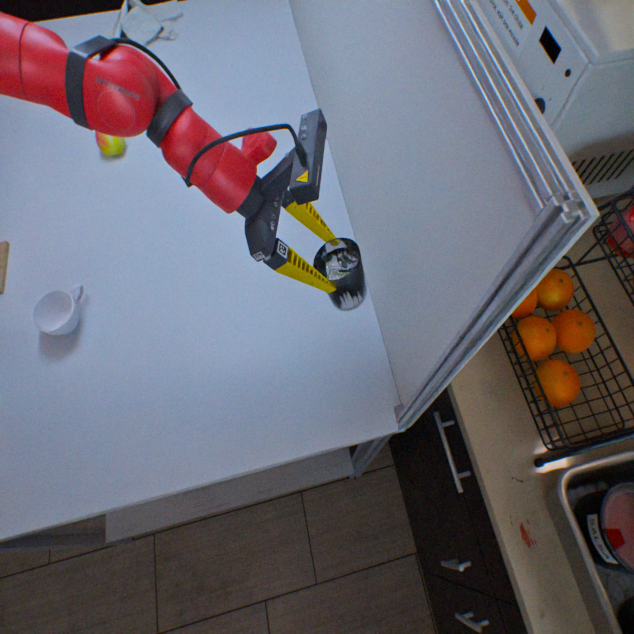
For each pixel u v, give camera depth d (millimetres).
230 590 1467
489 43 330
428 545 1258
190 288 920
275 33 1281
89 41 428
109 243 966
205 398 822
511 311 377
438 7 370
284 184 534
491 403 776
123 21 1209
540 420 764
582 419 766
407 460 1330
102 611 1440
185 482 759
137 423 801
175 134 480
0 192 1024
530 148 285
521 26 739
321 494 1595
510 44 777
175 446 785
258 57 1235
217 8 1329
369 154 735
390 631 1423
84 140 1096
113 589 1466
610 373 802
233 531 1542
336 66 862
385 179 669
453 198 446
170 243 968
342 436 794
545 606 649
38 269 937
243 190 530
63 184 1036
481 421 763
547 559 674
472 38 332
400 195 612
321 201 1020
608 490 607
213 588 1469
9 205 1009
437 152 465
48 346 863
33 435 791
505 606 781
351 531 1545
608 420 765
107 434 793
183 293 915
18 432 793
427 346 610
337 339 874
